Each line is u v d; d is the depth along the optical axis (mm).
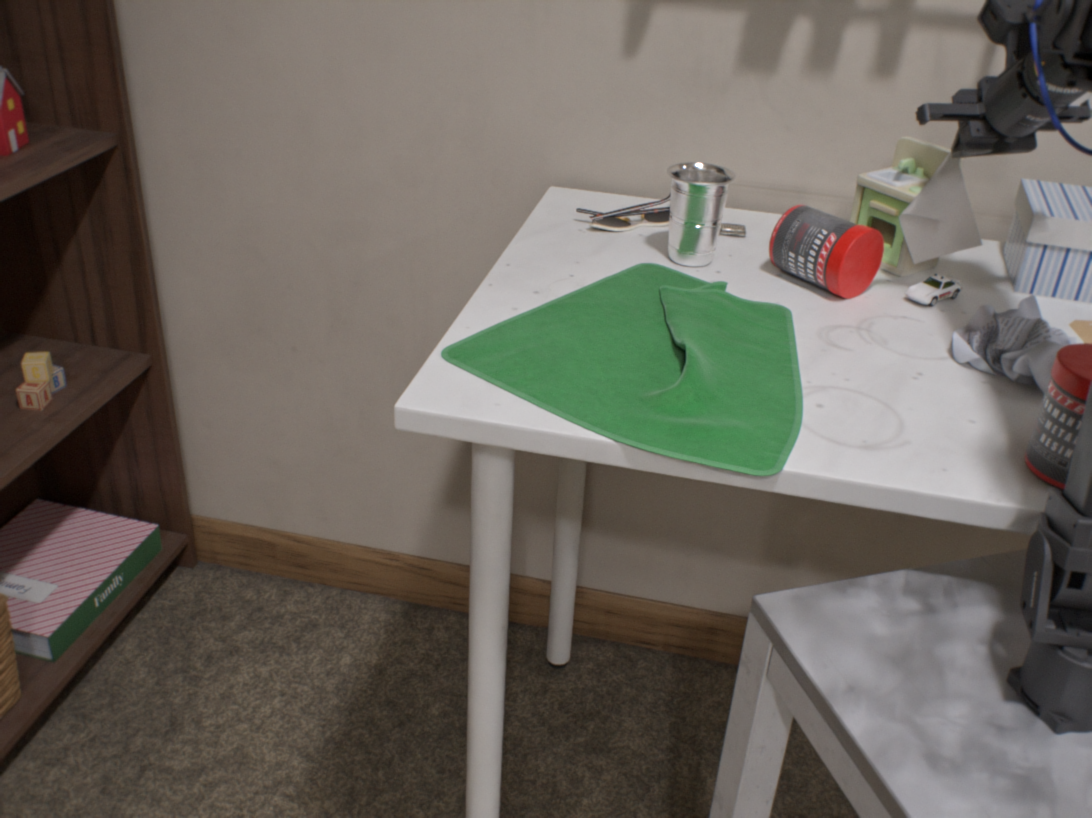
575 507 1518
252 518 1803
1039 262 1123
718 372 944
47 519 1740
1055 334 948
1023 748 696
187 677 1623
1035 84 893
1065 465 802
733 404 900
